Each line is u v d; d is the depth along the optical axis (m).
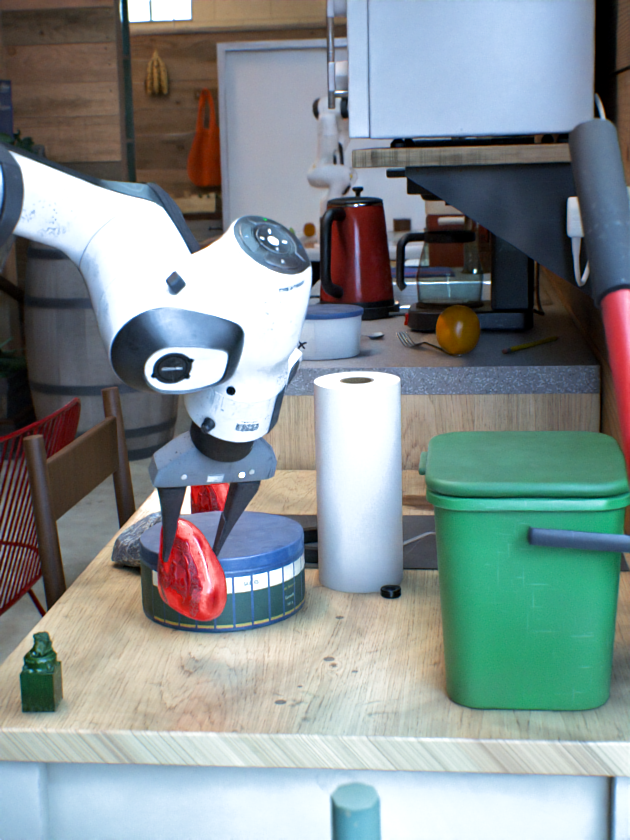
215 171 8.853
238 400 1.138
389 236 7.550
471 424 2.104
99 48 6.242
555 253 1.916
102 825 1.257
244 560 1.422
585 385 2.073
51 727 1.208
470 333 2.161
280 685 1.287
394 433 1.530
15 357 6.209
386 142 8.017
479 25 1.864
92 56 6.252
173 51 8.749
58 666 1.253
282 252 1.077
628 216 0.859
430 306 2.493
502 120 1.883
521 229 1.916
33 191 1.053
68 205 1.082
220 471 1.240
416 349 2.277
